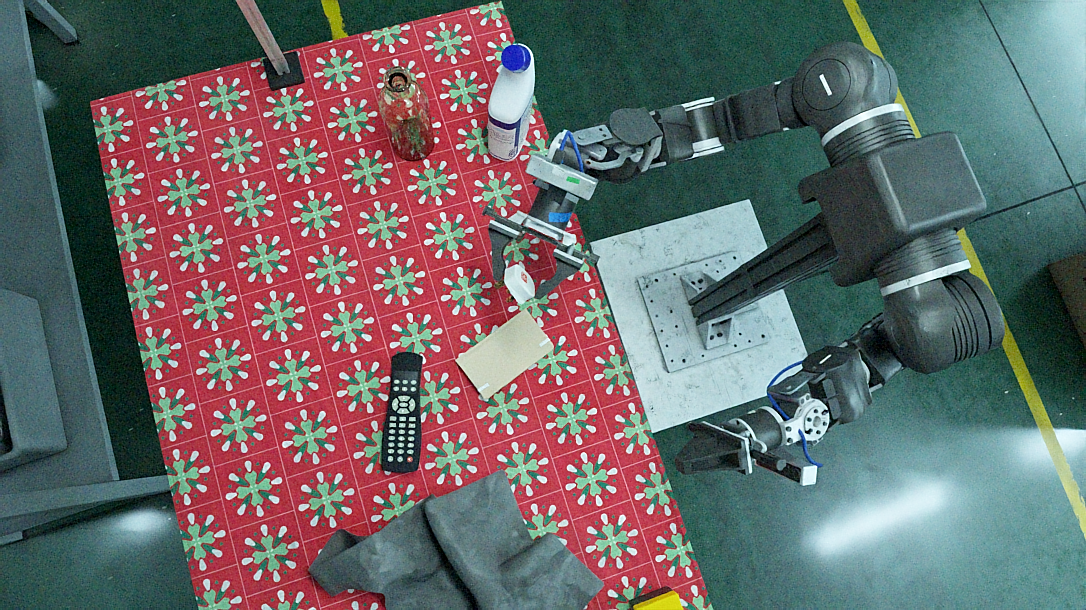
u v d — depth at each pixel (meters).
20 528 1.379
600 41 2.083
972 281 0.698
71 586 1.631
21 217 1.514
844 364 0.849
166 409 0.974
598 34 2.087
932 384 1.949
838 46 0.735
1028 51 2.233
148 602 1.640
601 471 1.014
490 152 1.087
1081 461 1.943
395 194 1.074
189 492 0.954
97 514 1.671
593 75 2.056
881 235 0.704
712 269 1.448
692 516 1.808
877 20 2.198
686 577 0.993
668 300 1.424
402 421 0.979
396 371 0.995
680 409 1.388
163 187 1.042
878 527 1.847
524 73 0.911
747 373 1.417
